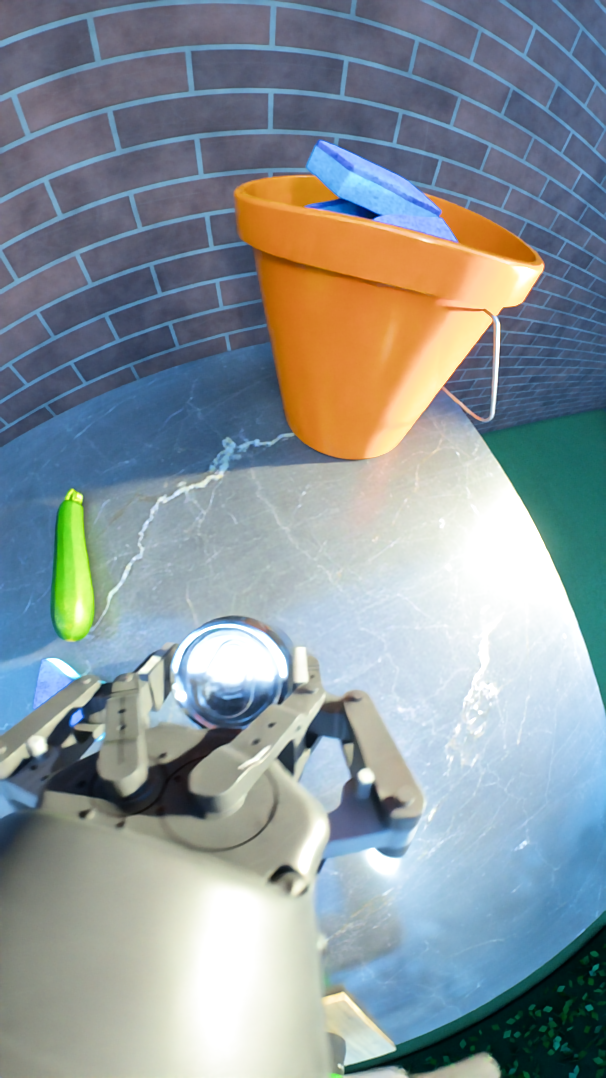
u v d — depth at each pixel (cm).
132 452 34.7
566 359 100.0
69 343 35.1
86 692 8.8
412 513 35.5
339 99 13.2
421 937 18.3
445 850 23.2
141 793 5.2
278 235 11.4
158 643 28.1
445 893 20.9
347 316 16.2
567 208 30.0
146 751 6.8
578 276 51.9
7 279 19.0
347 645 30.1
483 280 11.5
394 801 5.7
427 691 29.2
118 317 36.3
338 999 13.0
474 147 20.2
